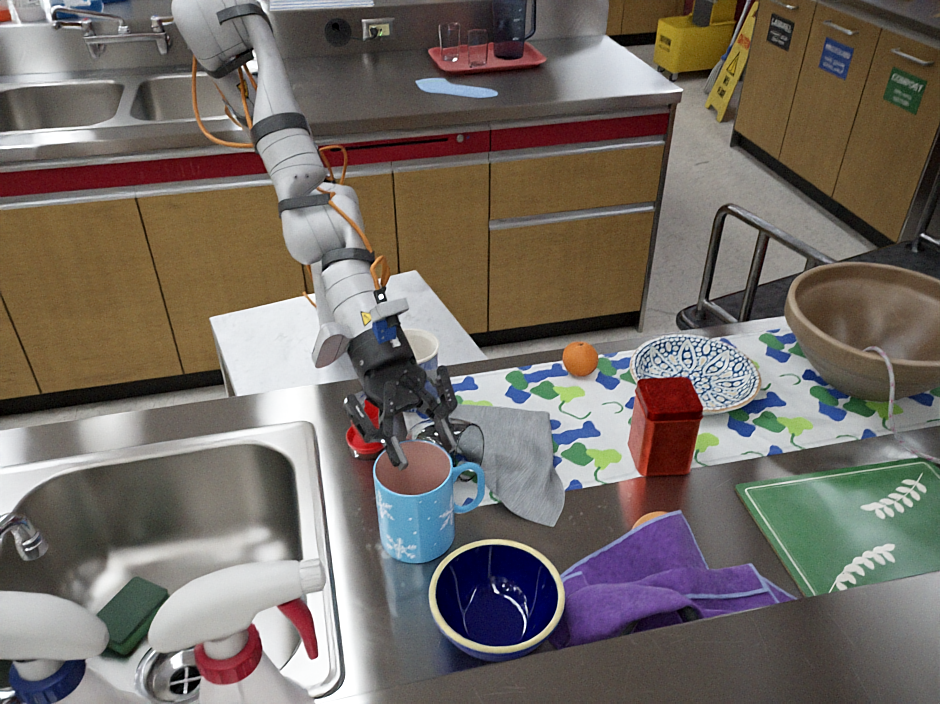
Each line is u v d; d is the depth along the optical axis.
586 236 2.702
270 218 2.406
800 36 3.752
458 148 2.415
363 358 0.963
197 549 1.246
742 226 3.697
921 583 0.795
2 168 2.157
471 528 1.044
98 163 2.203
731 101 5.063
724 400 1.241
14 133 2.178
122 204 2.282
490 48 2.802
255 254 2.462
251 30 1.043
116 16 2.494
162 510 1.213
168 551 1.240
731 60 4.752
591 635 0.869
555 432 1.193
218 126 2.229
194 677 1.120
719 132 4.642
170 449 1.169
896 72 3.212
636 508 1.071
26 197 2.228
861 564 0.990
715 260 2.445
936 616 0.764
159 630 0.432
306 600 0.956
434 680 0.712
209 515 1.239
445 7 2.772
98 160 2.213
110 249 2.349
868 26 3.327
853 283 1.345
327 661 0.890
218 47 1.054
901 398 1.252
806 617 0.763
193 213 2.343
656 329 3.026
